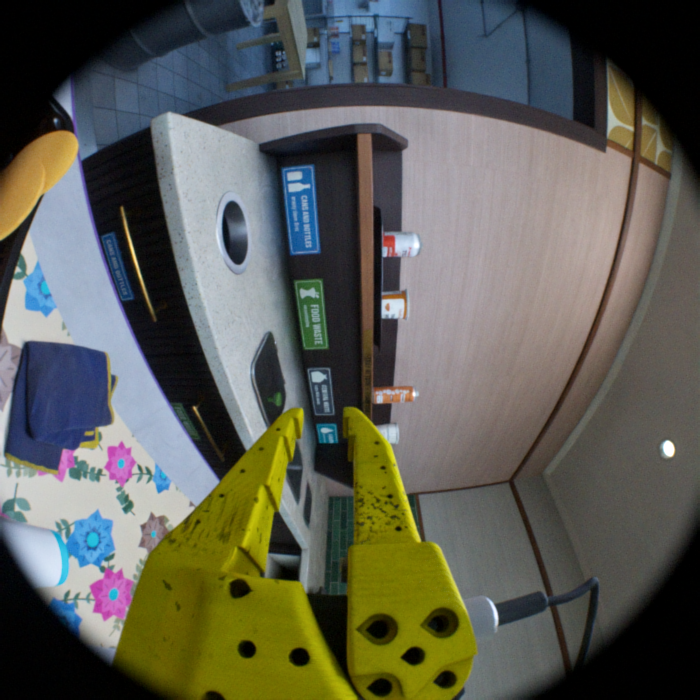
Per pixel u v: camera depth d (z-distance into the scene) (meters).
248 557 0.054
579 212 0.776
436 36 2.212
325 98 0.620
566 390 1.280
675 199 0.600
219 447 0.654
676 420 0.731
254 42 1.620
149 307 0.380
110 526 0.211
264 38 1.591
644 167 0.597
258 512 0.062
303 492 1.037
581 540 1.254
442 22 1.798
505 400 1.333
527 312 1.039
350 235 0.871
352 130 0.456
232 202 0.474
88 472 0.201
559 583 1.102
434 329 1.097
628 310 0.998
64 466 0.171
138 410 0.302
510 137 0.662
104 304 0.246
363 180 0.519
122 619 0.167
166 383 0.529
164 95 1.014
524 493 1.741
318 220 0.842
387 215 0.831
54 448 0.161
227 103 0.608
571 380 1.238
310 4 2.076
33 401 0.135
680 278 0.691
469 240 0.886
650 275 0.860
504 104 0.588
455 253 0.916
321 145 0.587
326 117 0.666
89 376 0.207
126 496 0.251
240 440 0.630
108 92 0.627
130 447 0.277
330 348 1.127
